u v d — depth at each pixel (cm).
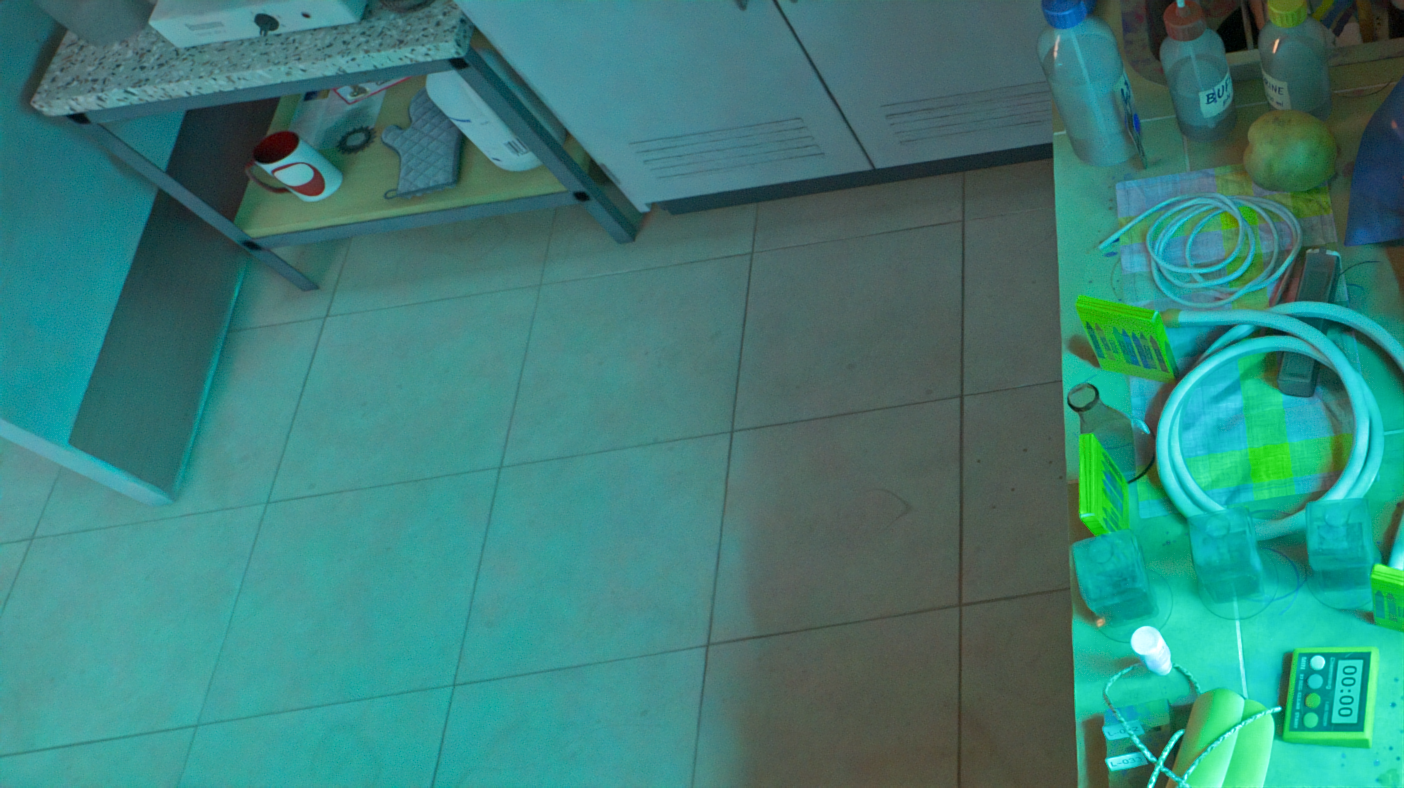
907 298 223.1
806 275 226.9
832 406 212.7
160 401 210.8
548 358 221.1
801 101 208.9
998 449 206.6
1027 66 209.4
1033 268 224.7
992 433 208.2
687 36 194.3
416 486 209.6
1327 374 105.0
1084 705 92.3
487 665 193.0
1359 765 89.0
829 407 212.6
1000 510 201.0
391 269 233.4
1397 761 89.0
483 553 202.7
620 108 204.7
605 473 208.8
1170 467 99.5
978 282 223.9
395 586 200.6
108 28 194.6
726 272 228.4
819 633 192.4
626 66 197.6
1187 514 97.8
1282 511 99.2
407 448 213.5
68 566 206.0
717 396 215.1
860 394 213.6
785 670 189.7
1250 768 82.2
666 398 215.5
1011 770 180.2
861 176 234.1
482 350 222.9
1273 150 109.3
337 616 198.6
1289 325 101.8
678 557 200.2
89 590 203.5
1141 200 115.5
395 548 204.0
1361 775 88.6
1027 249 226.9
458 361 222.0
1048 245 227.1
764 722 185.9
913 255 227.8
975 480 204.0
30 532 209.6
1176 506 98.5
